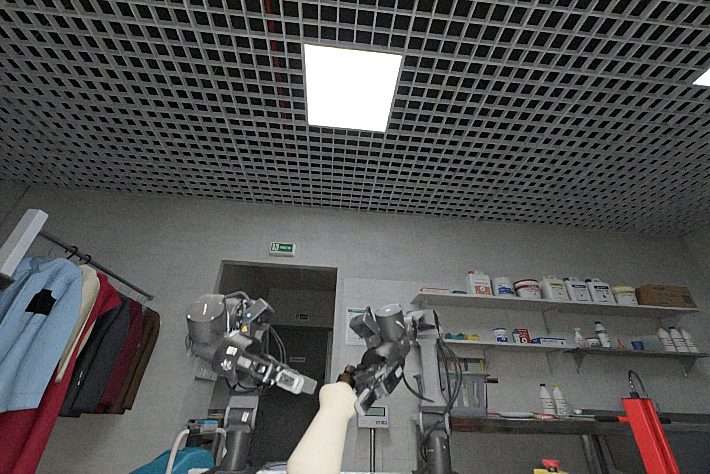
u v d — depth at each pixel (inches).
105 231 113.34
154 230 115.38
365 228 124.54
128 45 96.95
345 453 87.32
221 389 183.95
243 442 31.41
